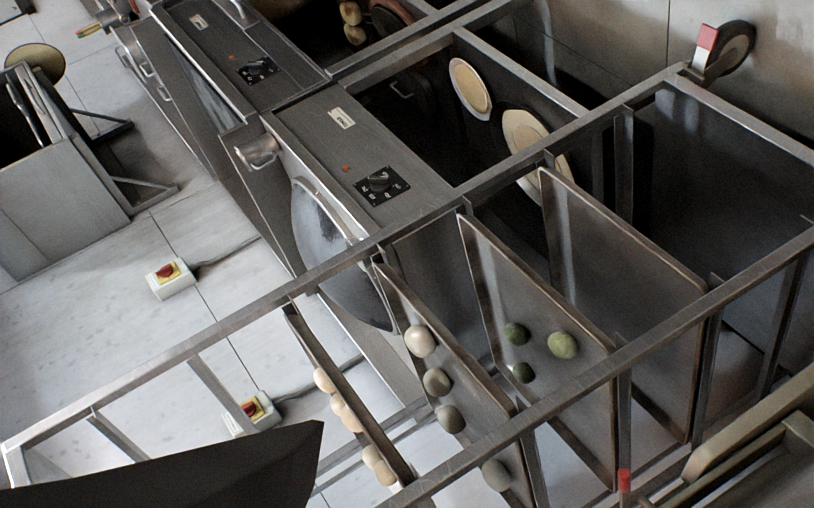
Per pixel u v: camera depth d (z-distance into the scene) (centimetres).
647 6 179.4
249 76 205.1
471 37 195.2
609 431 149.4
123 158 311.0
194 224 277.4
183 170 298.5
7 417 237.8
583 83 221.2
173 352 134.4
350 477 202.0
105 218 277.6
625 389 127.8
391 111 279.9
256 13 225.3
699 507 179.7
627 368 117.0
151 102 332.7
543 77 238.7
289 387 223.9
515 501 165.3
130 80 347.2
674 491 135.1
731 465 127.2
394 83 242.2
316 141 182.6
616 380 129.1
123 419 228.6
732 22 151.5
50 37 387.6
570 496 187.4
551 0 211.6
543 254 231.3
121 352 245.5
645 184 223.3
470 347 195.9
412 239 158.6
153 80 338.0
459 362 137.1
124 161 309.6
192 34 224.9
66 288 269.3
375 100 289.1
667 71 155.4
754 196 150.8
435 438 204.2
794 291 138.4
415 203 163.0
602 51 204.6
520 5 204.8
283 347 233.7
